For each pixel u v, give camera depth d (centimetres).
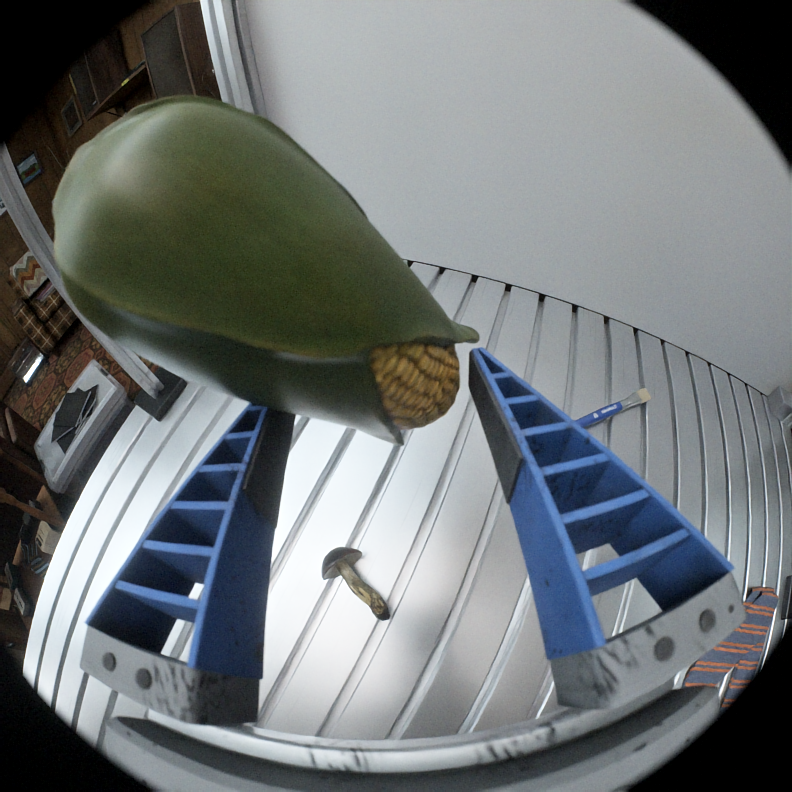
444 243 39.5
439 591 21.3
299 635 19.7
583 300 36.4
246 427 9.5
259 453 8.2
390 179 34.5
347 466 27.6
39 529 59.4
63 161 128.1
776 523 16.7
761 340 22.6
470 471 26.6
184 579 6.8
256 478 7.8
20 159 81.3
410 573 23.3
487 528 24.8
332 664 18.3
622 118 16.9
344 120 29.1
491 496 25.2
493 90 20.8
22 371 144.8
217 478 7.8
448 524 24.2
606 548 21.3
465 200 33.1
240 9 15.1
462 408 30.1
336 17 17.1
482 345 34.3
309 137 32.4
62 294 17.4
